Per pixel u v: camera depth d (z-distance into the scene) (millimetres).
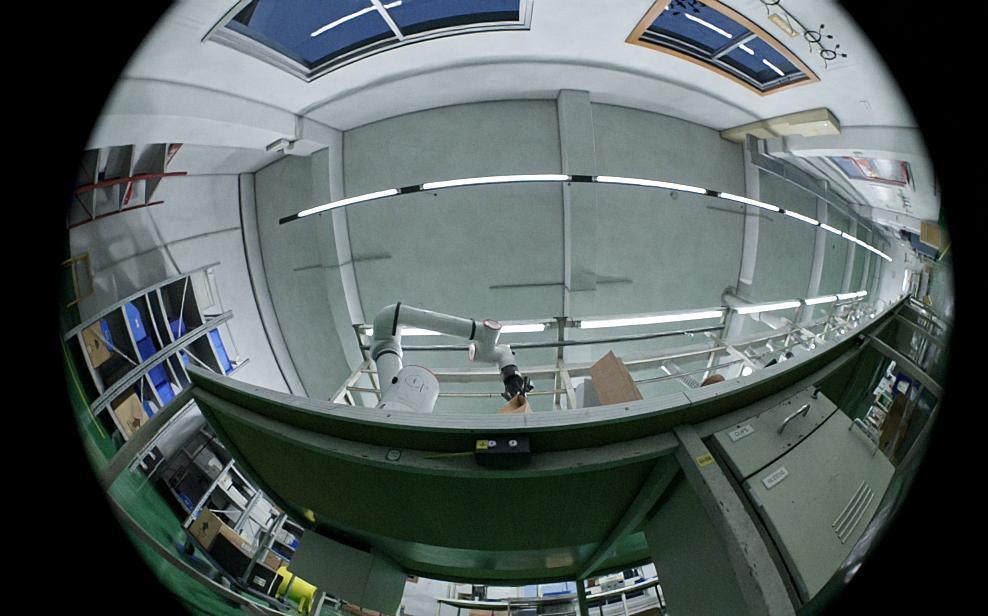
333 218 2499
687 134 2329
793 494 128
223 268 2161
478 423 351
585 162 2299
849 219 2200
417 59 1327
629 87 1795
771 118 1286
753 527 127
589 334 2923
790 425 243
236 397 375
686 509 316
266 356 2993
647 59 1233
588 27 989
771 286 2967
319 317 3238
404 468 334
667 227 2767
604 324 1513
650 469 397
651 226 2774
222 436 444
